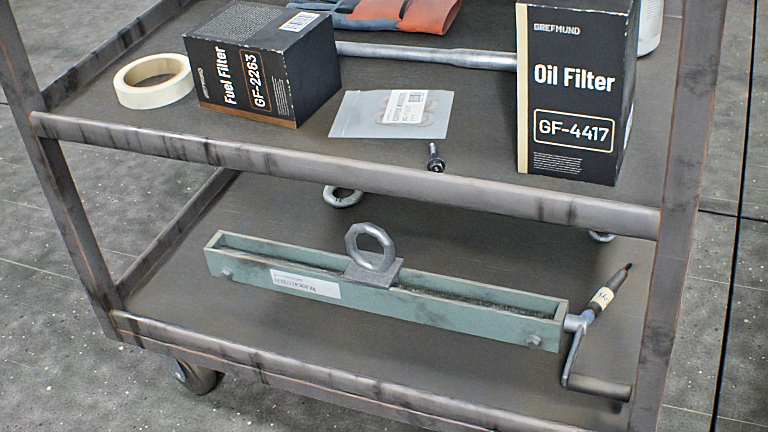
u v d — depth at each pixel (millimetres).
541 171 828
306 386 1104
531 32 740
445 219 1333
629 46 736
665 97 927
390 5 1133
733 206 1536
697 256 1439
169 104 1024
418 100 950
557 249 1250
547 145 807
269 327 1179
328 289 1188
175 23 1219
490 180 834
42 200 1778
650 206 778
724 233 1479
